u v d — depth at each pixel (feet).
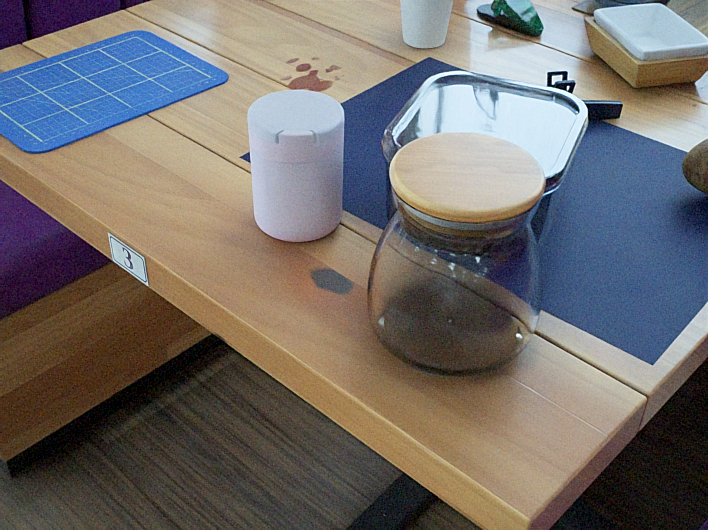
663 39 3.360
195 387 5.412
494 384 2.058
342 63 3.341
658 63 3.123
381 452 2.033
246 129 2.945
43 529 4.608
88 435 5.102
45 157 2.784
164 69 3.254
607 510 4.771
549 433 1.946
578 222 2.567
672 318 2.249
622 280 2.364
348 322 2.214
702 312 2.271
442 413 1.985
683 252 2.465
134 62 3.294
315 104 2.369
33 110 2.998
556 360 2.124
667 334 2.202
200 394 5.368
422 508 4.664
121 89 3.127
